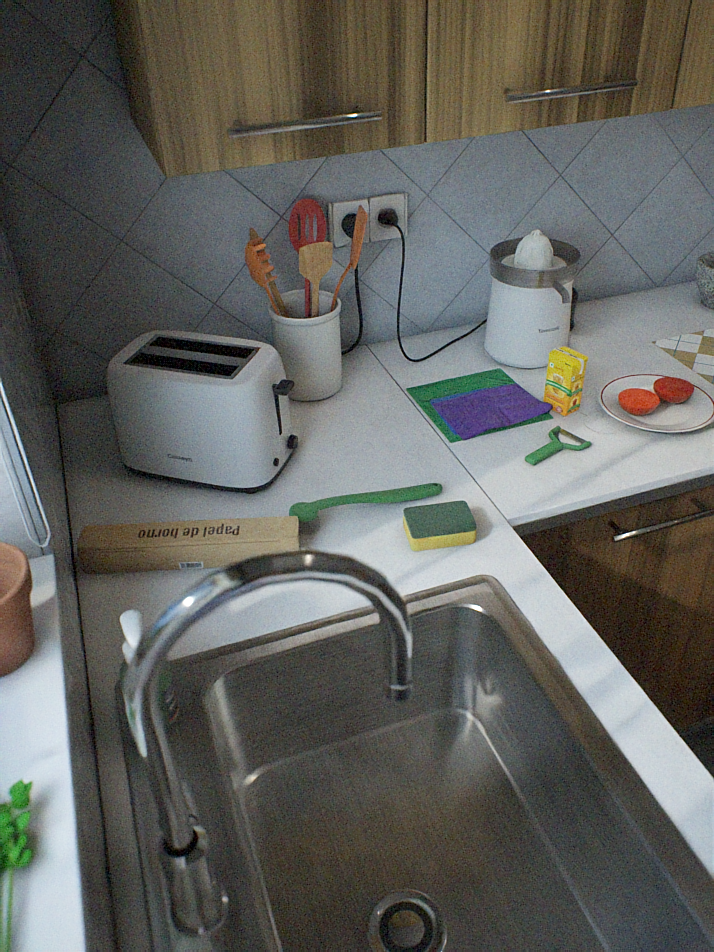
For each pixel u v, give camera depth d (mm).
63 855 659
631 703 954
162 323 1527
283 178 1456
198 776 893
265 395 1234
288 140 1089
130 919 776
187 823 692
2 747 743
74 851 661
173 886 718
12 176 1312
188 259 1478
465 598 1095
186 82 1011
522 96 1117
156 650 568
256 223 1483
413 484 1305
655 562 1460
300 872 1002
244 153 1079
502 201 1623
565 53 1150
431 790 1085
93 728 963
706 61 1229
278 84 1047
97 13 1231
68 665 875
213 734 938
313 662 1056
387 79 1089
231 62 1015
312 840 1035
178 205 1421
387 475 1327
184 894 723
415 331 1720
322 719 1115
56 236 1383
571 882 980
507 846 1020
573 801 944
